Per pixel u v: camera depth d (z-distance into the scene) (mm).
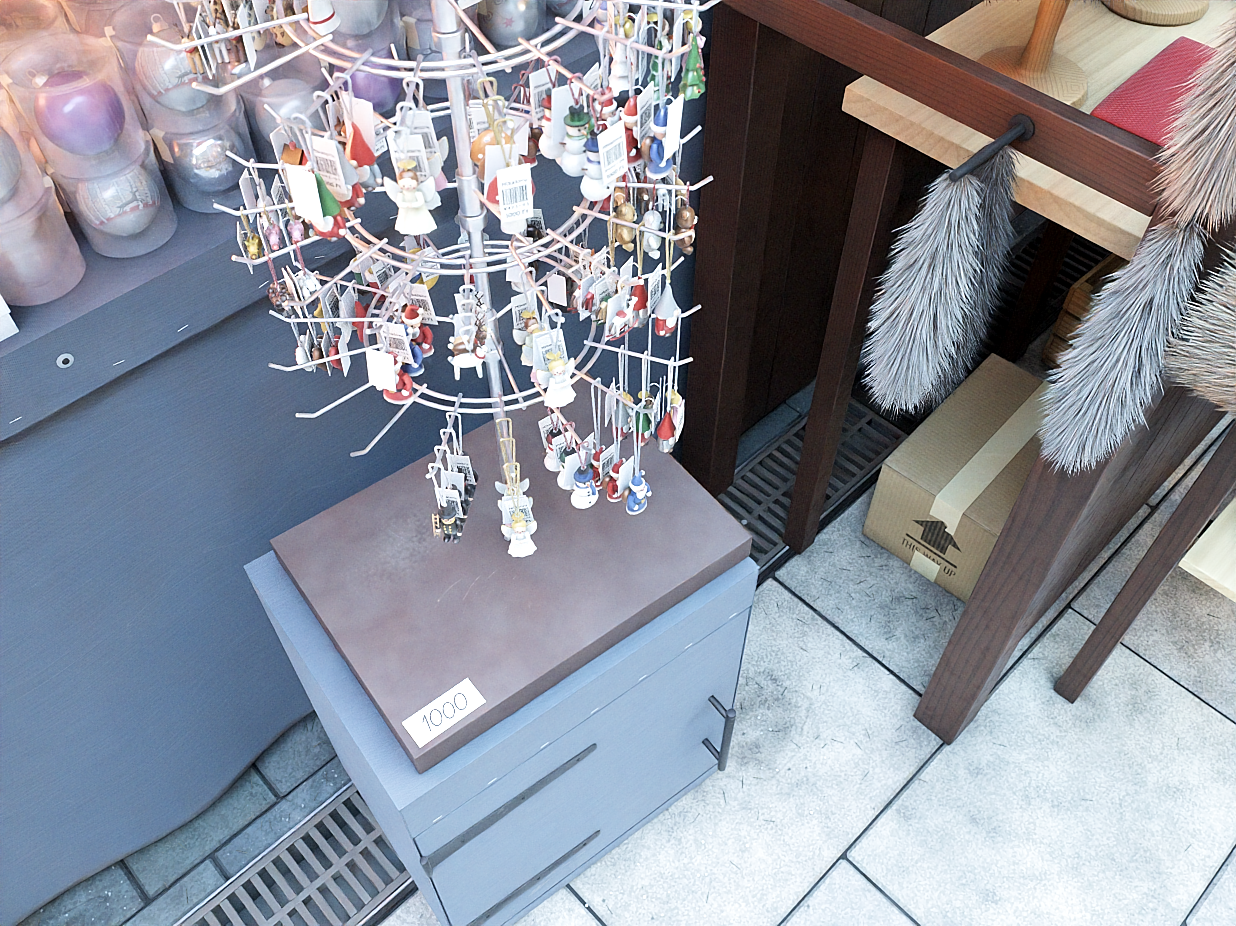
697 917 1490
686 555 1144
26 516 1042
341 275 736
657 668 1188
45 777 1274
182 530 1209
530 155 917
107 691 1257
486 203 795
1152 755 1635
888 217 1313
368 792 1338
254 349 1127
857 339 1472
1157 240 886
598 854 1501
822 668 1728
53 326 935
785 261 1698
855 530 1896
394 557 1144
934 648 1750
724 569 1169
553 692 1089
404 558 1143
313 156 610
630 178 837
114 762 1335
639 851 1547
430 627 1091
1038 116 944
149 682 1306
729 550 1148
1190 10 1247
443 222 1215
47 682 1180
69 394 981
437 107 868
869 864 1535
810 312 1877
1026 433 1771
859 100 1176
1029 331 2087
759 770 1622
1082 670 1622
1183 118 801
